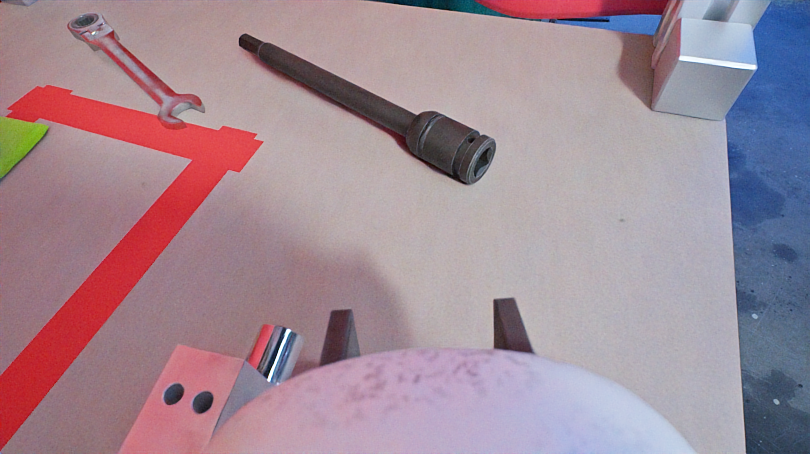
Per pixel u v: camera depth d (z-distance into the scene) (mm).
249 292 201
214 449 55
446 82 281
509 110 260
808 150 1220
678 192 214
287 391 57
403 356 57
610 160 230
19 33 370
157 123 281
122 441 167
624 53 284
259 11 358
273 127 269
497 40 305
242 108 283
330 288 199
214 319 194
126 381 181
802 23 1568
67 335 195
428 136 220
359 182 236
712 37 228
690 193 213
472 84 278
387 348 180
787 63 1446
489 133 250
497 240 206
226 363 107
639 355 169
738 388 160
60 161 267
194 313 197
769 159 1213
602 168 227
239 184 243
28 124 279
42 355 191
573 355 172
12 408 178
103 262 218
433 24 324
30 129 277
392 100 275
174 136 272
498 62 289
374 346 181
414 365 54
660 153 230
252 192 238
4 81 327
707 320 175
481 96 270
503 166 234
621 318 179
